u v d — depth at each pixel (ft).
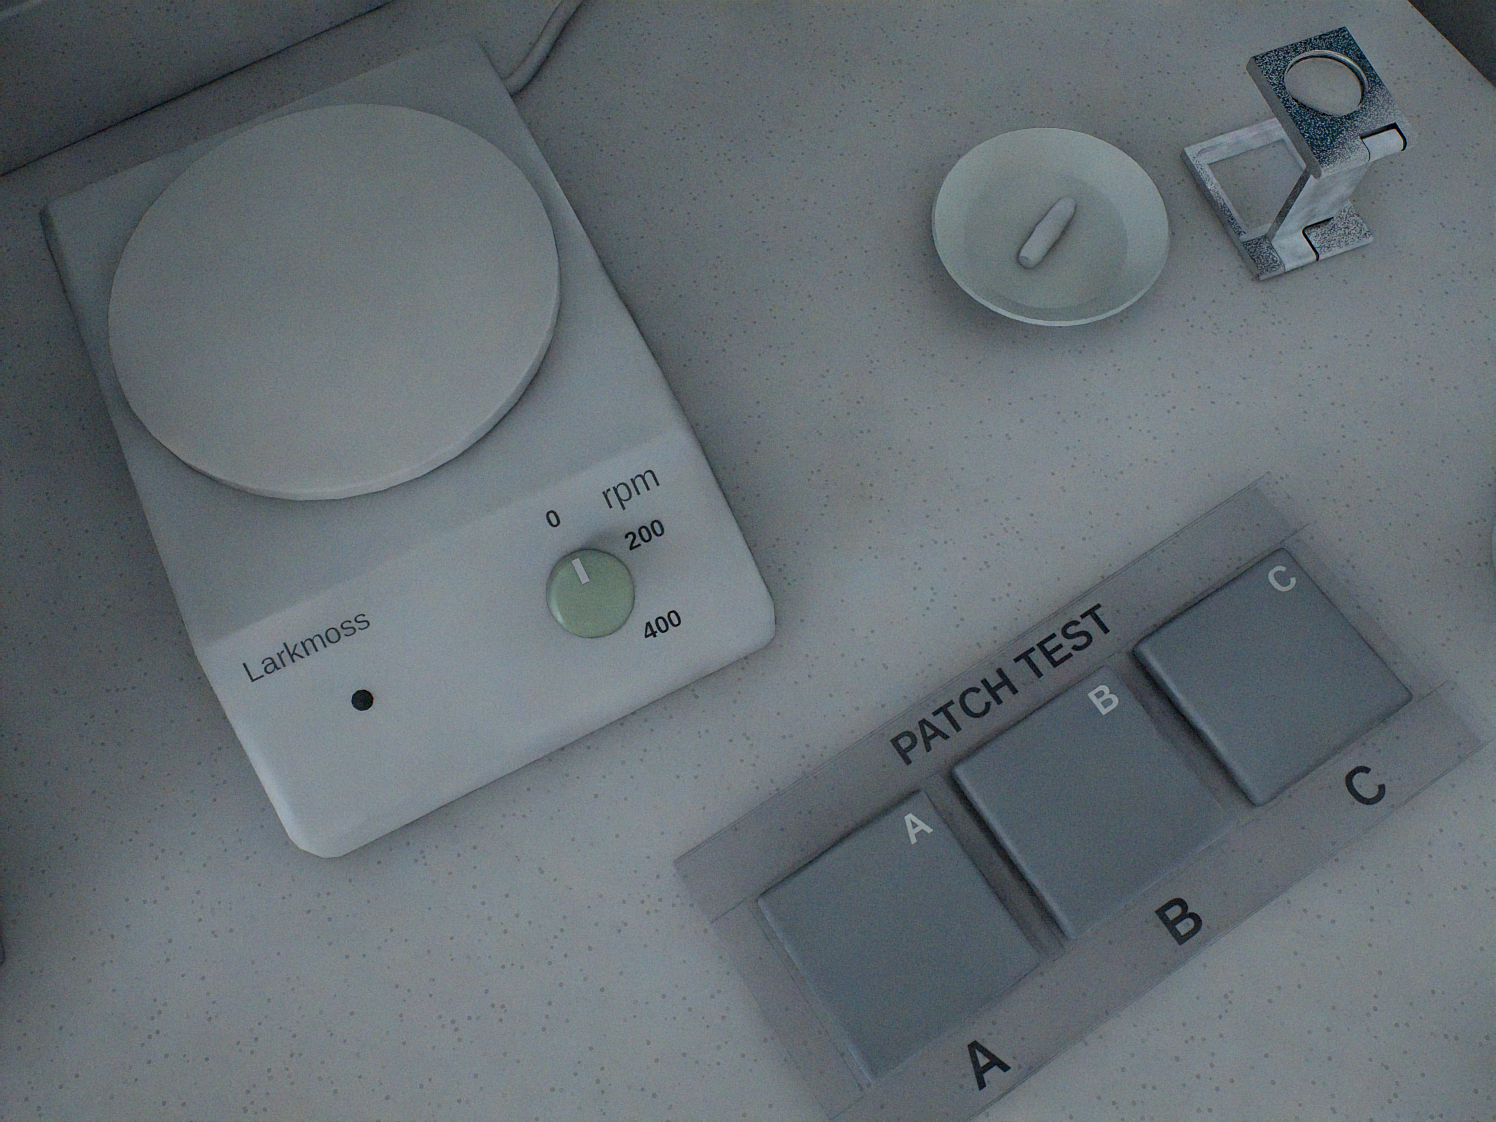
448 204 1.247
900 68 1.552
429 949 1.198
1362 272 1.429
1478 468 1.339
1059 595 1.304
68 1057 1.173
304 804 1.136
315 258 1.230
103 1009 1.188
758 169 1.505
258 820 1.247
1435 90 1.515
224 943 1.206
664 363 1.415
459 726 1.156
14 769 1.273
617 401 1.193
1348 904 1.186
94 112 1.526
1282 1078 1.135
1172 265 1.440
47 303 1.469
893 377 1.400
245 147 1.280
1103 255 1.432
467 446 1.171
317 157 1.273
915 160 1.503
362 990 1.186
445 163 1.265
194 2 1.473
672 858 1.221
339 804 1.141
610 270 1.461
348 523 1.157
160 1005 1.187
